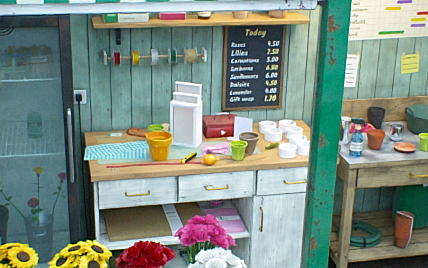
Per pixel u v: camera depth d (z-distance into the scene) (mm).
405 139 4408
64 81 3425
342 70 1791
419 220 4654
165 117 4345
